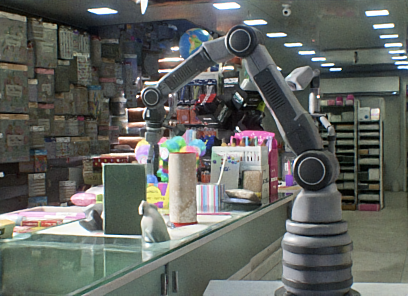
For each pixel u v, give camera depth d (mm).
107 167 1836
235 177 2763
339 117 9268
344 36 7266
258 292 1686
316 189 1449
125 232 1836
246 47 1513
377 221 7937
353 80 11713
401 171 11704
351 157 9237
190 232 1874
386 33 7072
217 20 6101
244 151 2880
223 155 2798
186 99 5098
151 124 1660
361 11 5718
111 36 6446
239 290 1709
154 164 1733
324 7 5508
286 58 9468
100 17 5866
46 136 5740
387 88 11509
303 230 1439
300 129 1468
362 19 6141
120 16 5826
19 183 5367
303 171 1455
